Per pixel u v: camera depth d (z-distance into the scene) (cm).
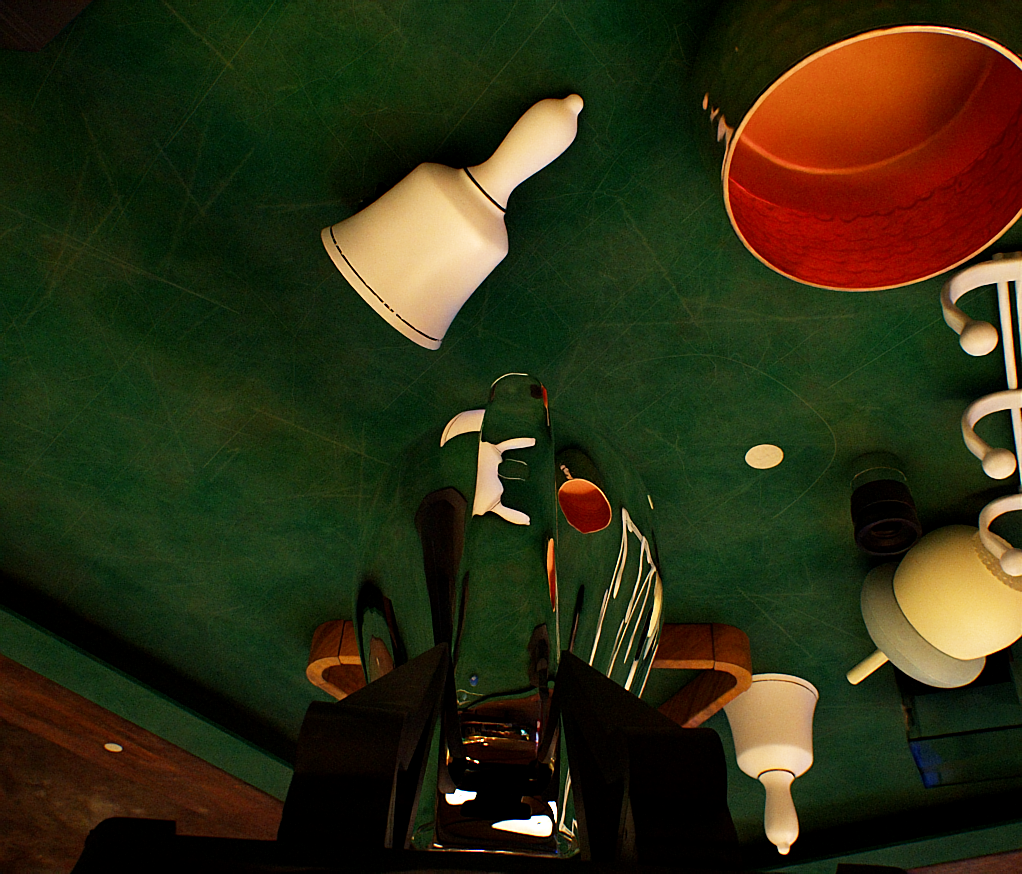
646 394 64.9
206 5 48.5
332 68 50.4
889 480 65.8
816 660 85.4
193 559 79.9
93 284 60.9
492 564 30.9
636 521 41.7
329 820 20.8
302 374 65.2
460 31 48.7
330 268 59.1
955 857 101.6
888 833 102.6
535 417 42.1
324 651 83.3
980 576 66.8
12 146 54.5
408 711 24.4
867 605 71.3
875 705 90.0
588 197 54.8
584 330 61.4
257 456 71.0
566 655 29.1
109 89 51.8
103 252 59.1
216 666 91.2
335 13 48.4
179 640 88.4
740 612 81.1
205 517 76.1
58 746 278.9
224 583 82.0
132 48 50.2
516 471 37.9
